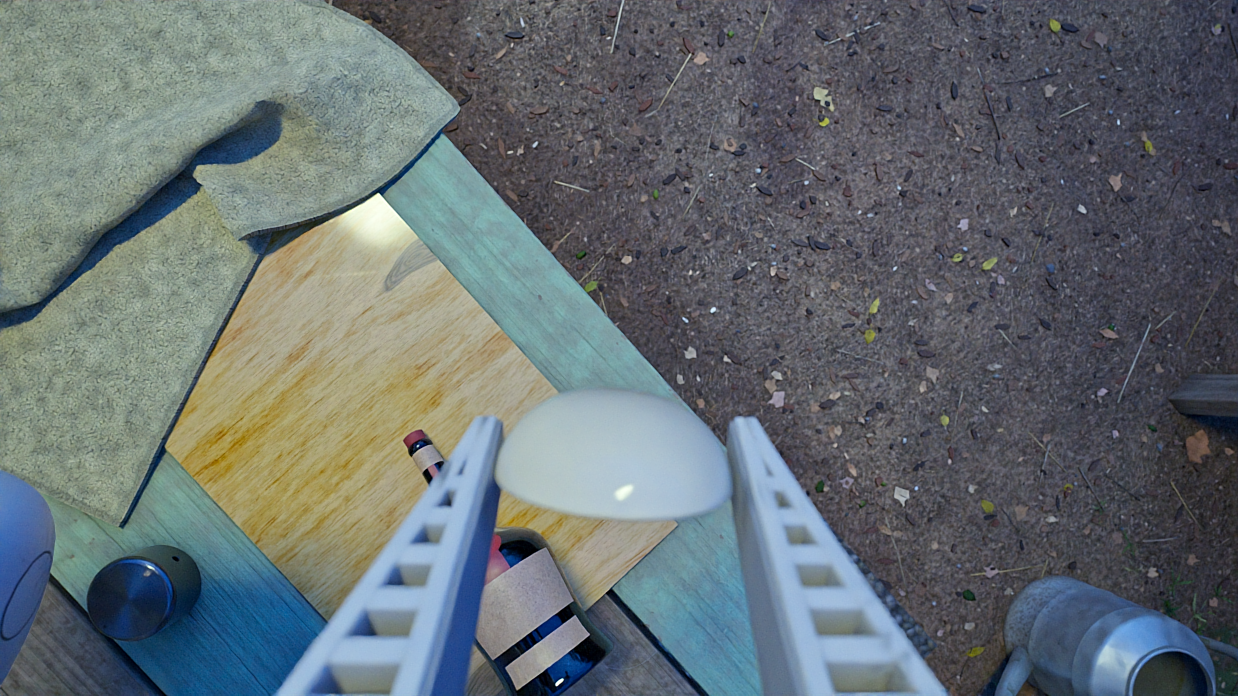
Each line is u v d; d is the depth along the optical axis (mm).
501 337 413
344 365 405
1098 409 1291
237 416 399
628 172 1233
